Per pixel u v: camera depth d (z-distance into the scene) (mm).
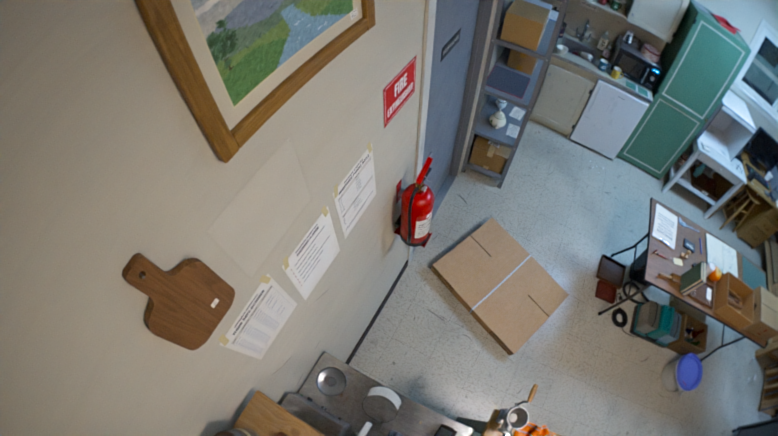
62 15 185
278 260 825
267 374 1043
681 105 2262
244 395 936
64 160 261
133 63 297
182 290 508
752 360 1791
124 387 448
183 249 507
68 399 322
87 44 231
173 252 487
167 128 388
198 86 383
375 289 1990
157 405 550
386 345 2296
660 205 1935
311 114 690
